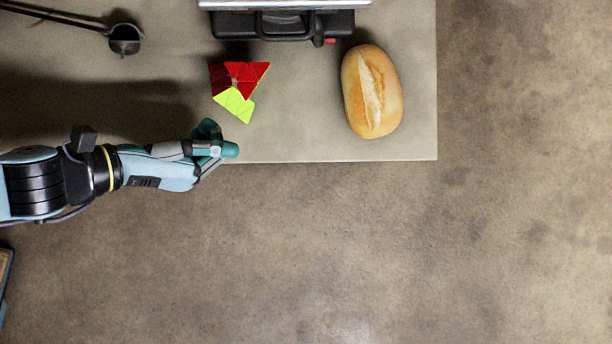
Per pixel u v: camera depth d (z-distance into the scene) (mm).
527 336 2325
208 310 2301
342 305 2310
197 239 2298
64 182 1241
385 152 1406
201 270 2299
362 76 1348
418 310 2316
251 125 1399
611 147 2324
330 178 2305
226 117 1398
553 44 2316
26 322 2288
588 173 2323
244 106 1369
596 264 2327
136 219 2293
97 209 2289
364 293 2311
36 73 1389
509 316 2323
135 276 2294
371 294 2312
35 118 1390
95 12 1390
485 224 2318
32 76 1389
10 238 2284
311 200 2304
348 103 1361
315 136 1402
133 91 1393
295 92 1401
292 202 2303
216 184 2297
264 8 1111
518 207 2320
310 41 1400
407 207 2312
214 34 1362
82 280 2291
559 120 2319
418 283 2315
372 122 1356
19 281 2286
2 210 1208
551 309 2326
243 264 2302
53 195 1220
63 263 2289
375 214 2309
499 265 2320
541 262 2323
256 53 1398
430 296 2316
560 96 2319
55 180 1220
